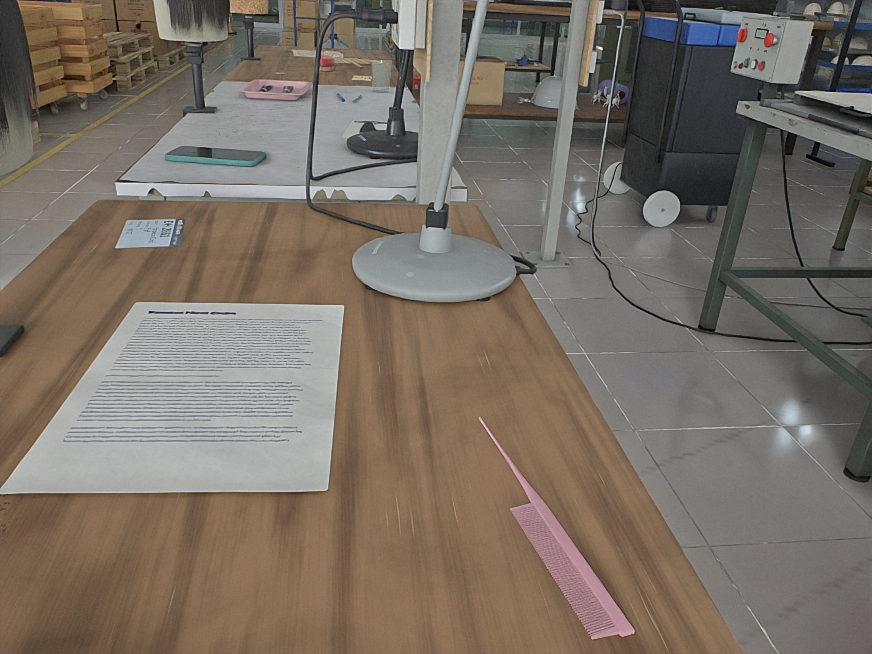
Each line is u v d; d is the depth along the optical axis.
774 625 1.312
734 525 1.552
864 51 6.833
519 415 0.565
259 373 0.601
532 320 0.725
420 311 0.730
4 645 0.353
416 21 0.932
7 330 0.629
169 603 0.381
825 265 3.105
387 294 0.764
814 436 1.885
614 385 2.071
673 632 0.382
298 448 0.509
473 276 0.763
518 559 0.424
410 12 0.924
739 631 1.295
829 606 1.360
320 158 1.298
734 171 3.437
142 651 0.354
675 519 1.560
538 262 2.924
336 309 0.722
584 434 0.546
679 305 2.623
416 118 1.714
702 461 1.758
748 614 1.332
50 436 0.507
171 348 0.631
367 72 2.451
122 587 0.389
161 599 0.383
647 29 3.530
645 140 3.586
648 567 0.424
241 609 0.380
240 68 2.365
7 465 0.476
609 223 3.486
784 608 1.350
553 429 0.550
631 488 0.490
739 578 1.413
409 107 1.850
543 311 2.510
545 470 0.503
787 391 2.093
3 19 0.506
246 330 0.670
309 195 1.035
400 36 0.936
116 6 7.313
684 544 1.491
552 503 0.472
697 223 3.566
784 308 2.651
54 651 0.351
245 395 0.569
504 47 12.335
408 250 0.803
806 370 2.218
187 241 0.876
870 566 1.462
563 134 2.715
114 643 0.357
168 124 5.028
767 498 1.642
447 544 0.432
